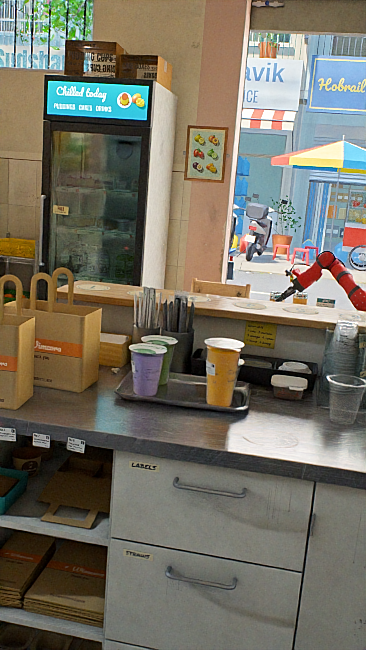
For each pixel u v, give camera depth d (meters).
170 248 4.204
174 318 1.901
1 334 1.461
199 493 1.405
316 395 1.778
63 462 1.883
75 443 1.426
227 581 1.435
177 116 4.024
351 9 3.899
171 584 1.465
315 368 1.889
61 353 1.639
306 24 3.965
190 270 4.207
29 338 1.533
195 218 4.131
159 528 1.442
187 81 3.969
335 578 1.382
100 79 3.419
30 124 4.220
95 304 2.061
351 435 1.504
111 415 1.510
